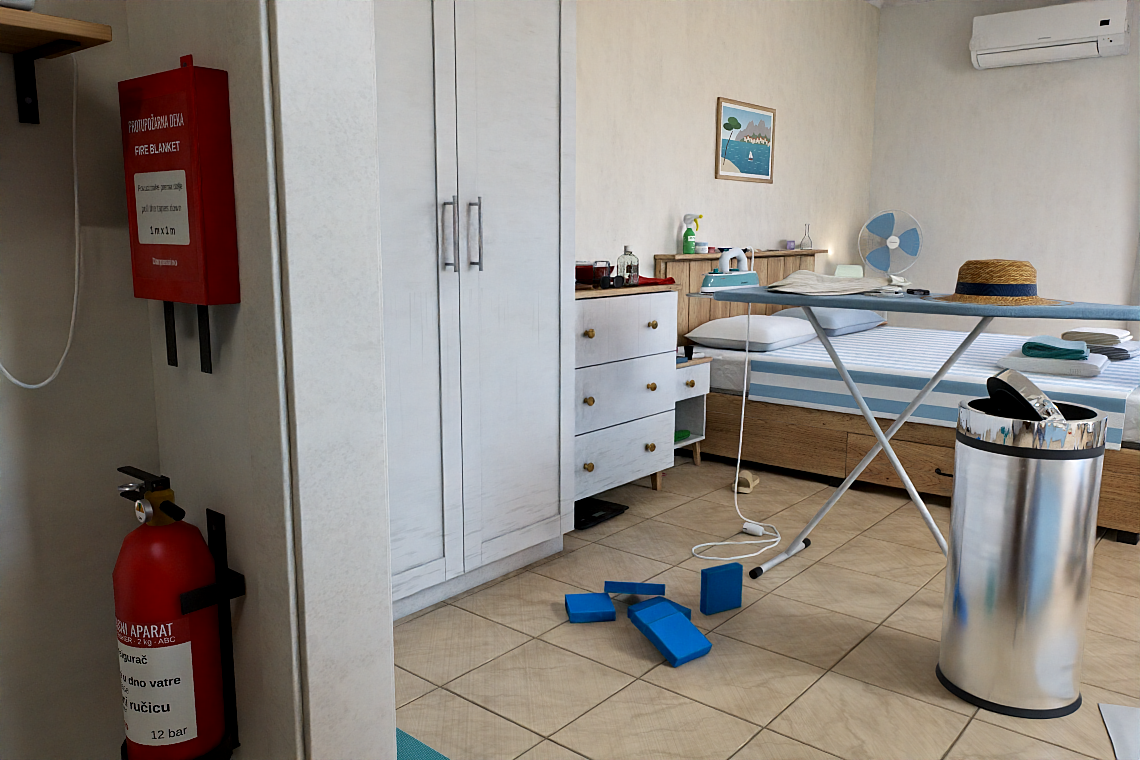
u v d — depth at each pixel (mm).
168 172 981
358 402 1019
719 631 2391
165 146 979
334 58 947
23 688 1076
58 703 1109
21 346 1034
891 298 2445
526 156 2594
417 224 2309
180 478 1143
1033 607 1934
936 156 5758
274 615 1011
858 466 2710
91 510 1115
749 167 4751
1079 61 5187
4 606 1050
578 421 3151
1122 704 2029
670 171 4206
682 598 2604
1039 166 5386
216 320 1037
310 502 984
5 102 996
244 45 911
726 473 3943
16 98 1004
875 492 3665
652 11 3965
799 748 1852
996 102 5494
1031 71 5351
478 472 2568
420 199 2308
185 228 972
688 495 3614
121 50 1084
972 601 2009
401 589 2389
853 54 5627
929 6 5674
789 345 4260
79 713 1130
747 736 1896
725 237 4658
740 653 2267
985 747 1858
